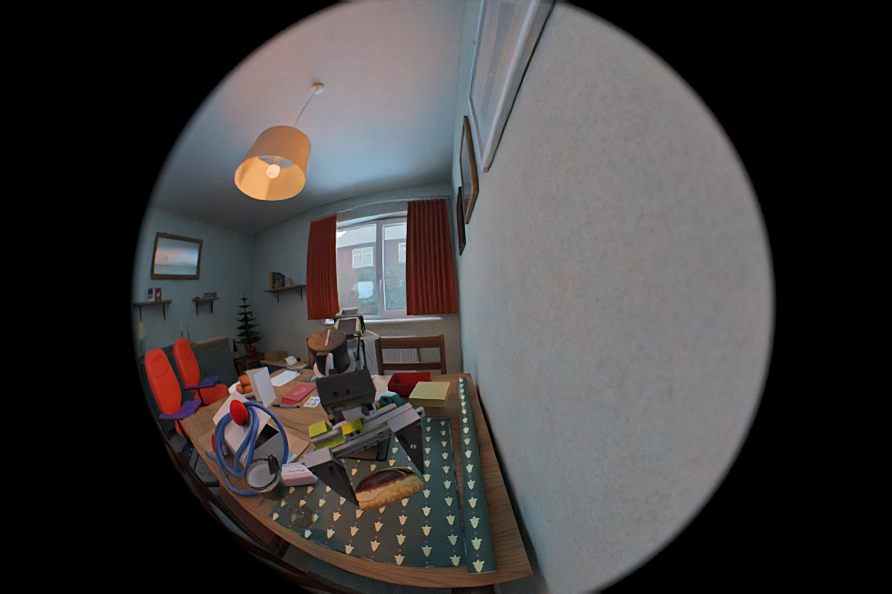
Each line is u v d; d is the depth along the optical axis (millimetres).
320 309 1759
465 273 1047
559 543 57
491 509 191
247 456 115
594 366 114
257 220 1415
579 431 117
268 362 1455
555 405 166
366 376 185
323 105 473
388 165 1356
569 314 152
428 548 107
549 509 113
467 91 381
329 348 206
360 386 173
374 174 1453
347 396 157
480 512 168
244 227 1377
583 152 88
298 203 1518
